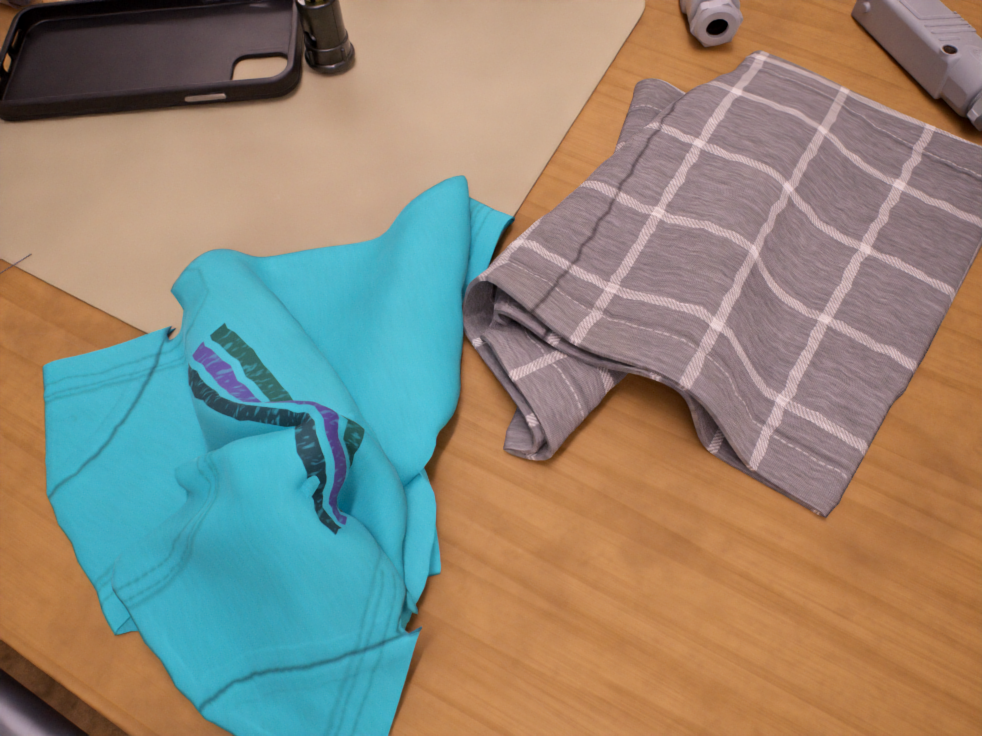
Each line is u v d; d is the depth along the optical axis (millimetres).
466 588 244
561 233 290
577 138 337
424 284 272
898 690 227
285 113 345
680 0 375
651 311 266
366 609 213
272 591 213
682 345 253
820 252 301
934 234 305
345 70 358
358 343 265
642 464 264
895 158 325
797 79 343
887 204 313
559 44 365
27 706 275
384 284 276
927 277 295
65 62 361
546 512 256
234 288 265
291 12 374
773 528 252
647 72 358
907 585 242
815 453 260
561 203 300
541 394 256
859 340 281
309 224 313
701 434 259
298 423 221
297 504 207
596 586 244
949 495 257
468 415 273
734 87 330
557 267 281
